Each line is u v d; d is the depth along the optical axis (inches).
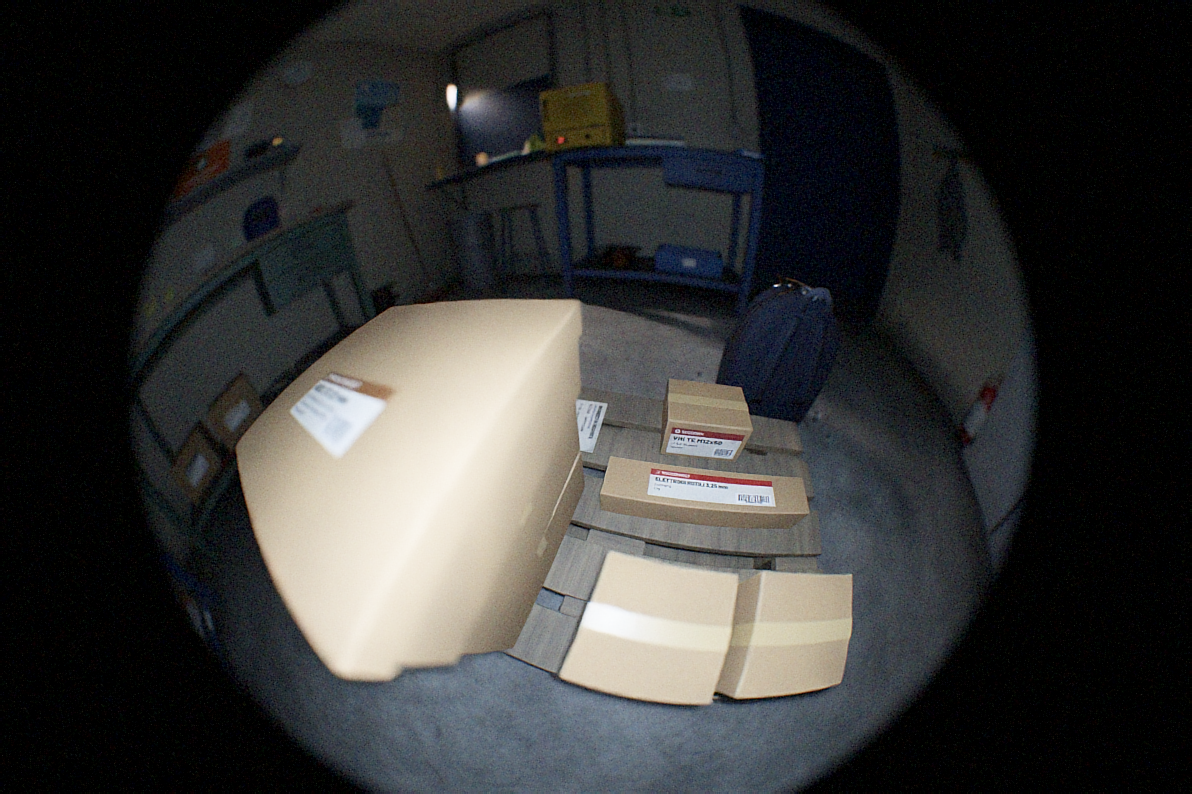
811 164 37.50
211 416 12.49
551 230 74.91
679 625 6.29
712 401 18.75
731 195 51.35
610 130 35.12
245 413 20.65
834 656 3.00
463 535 5.10
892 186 22.00
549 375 8.55
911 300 33.66
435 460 4.64
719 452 18.40
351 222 45.09
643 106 41.97
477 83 42.07
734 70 24.69
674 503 14.25
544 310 9.94
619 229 68.80
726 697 5.93
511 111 48.75
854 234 43.11
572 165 49.31
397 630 2.62
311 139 19.43
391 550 3.12
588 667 5.43
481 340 8.40
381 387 6.73
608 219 67.76
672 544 14.69
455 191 72.37
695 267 52.35
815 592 5.63
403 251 66.39
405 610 2.95
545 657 9.41
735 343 23.33
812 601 5.40
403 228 63.10
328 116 18.92
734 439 17.19
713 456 18.84
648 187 58.07
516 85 41.89
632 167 53.58
